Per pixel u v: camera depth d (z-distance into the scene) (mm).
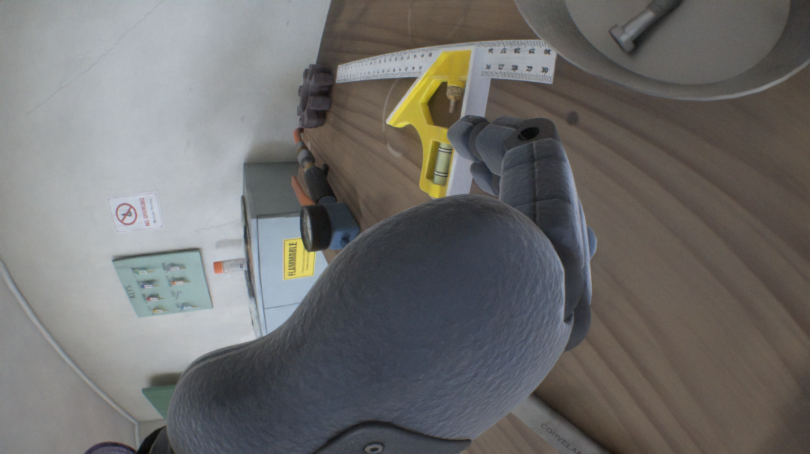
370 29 281
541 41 119
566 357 137
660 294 93
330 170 404
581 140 122
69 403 752
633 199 103
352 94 328
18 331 501
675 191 86
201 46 748
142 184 887
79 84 501
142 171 860
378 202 295
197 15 665
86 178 691
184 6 614
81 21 381
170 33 644
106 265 917
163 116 808
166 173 938
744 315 58
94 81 541
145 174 876
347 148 349
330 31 386
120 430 1230
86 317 927
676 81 73
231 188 1166
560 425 127
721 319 67
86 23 400
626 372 105
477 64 153
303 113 407
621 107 101
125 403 1381
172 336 1383
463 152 108
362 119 310
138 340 1231
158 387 1357
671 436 77
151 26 581
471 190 190
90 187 720
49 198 586
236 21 766
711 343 70
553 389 143
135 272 1018
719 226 69
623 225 109
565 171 59
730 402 55
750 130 52
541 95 137
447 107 199
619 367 109
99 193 761
